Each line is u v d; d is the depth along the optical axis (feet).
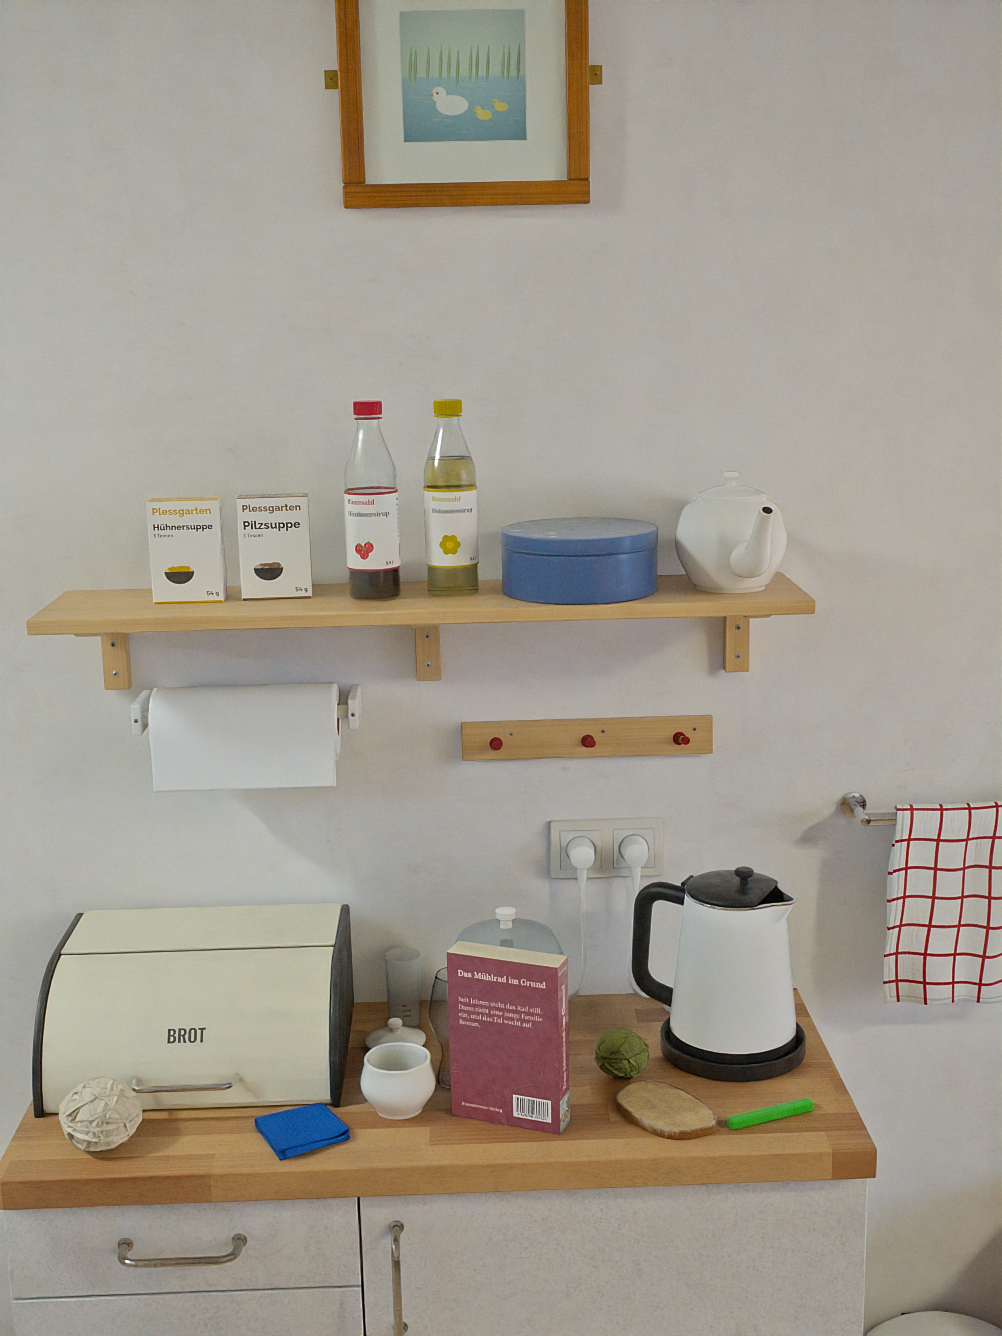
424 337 6.546
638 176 6.435
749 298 6.554
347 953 6.810
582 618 6.152
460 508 6.275
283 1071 6.215
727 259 6.517
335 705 6.537
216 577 6.345
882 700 6.943
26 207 6.386
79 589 6.727
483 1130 6.034
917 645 6.895
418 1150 5.902
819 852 7.086
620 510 6.727
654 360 6.596
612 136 6.398
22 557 6.690
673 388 6.623
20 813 6.931
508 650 6.842
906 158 6.453
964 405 6.677
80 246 6.425
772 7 6.312
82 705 6.835
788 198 6.472
